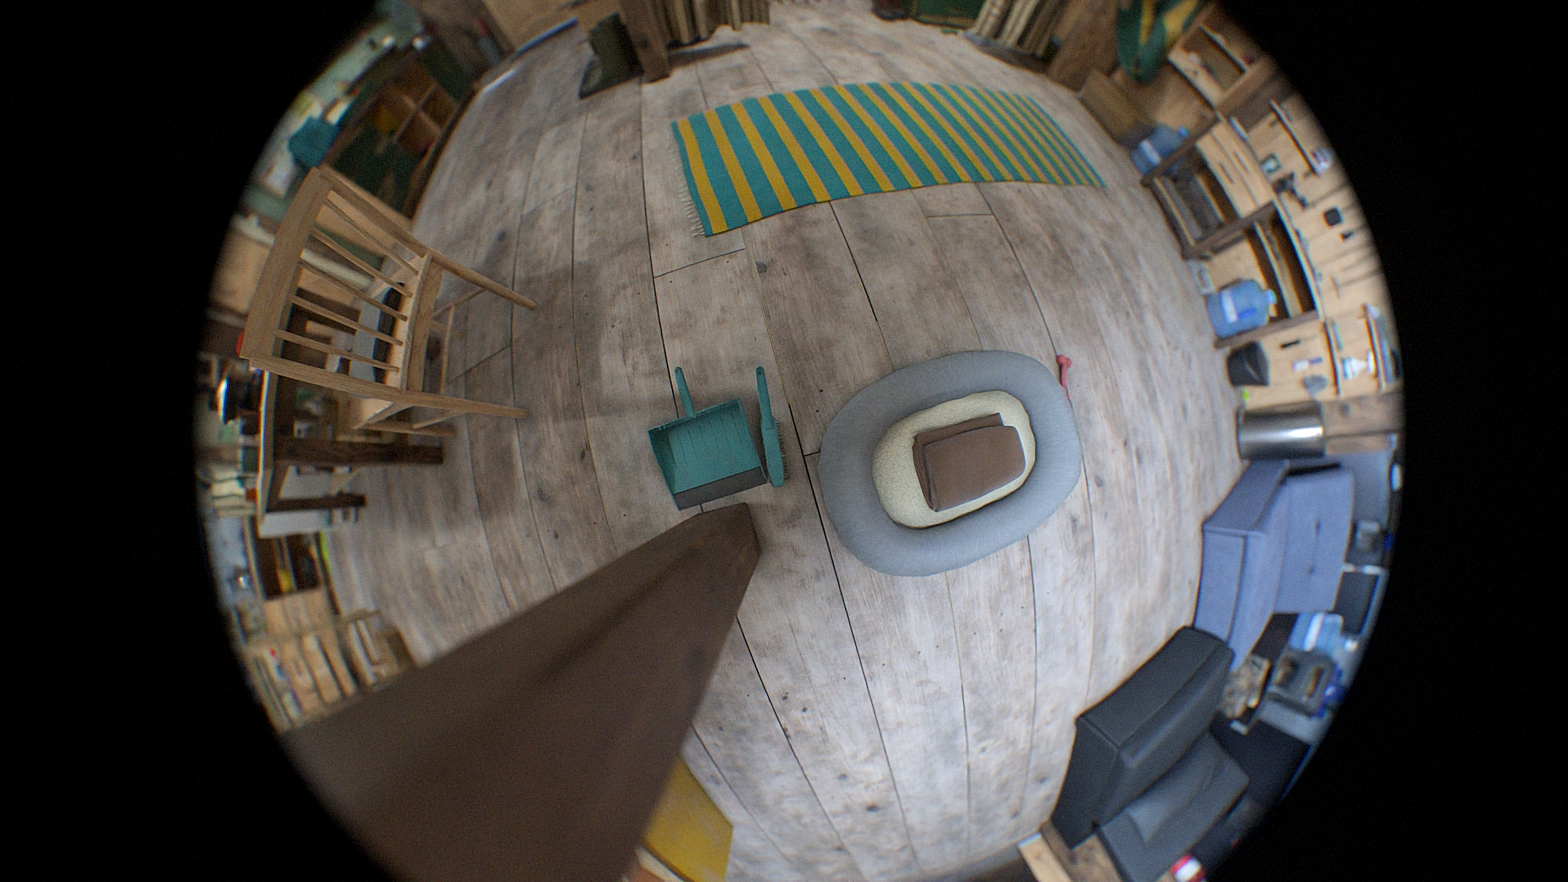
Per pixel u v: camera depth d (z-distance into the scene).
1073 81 0.919
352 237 0.579
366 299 0.267
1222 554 0.646
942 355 0.856
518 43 1.033
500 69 1.076
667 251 0.878
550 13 0.889
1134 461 0.835
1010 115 0.931
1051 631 0.801
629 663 0.185
